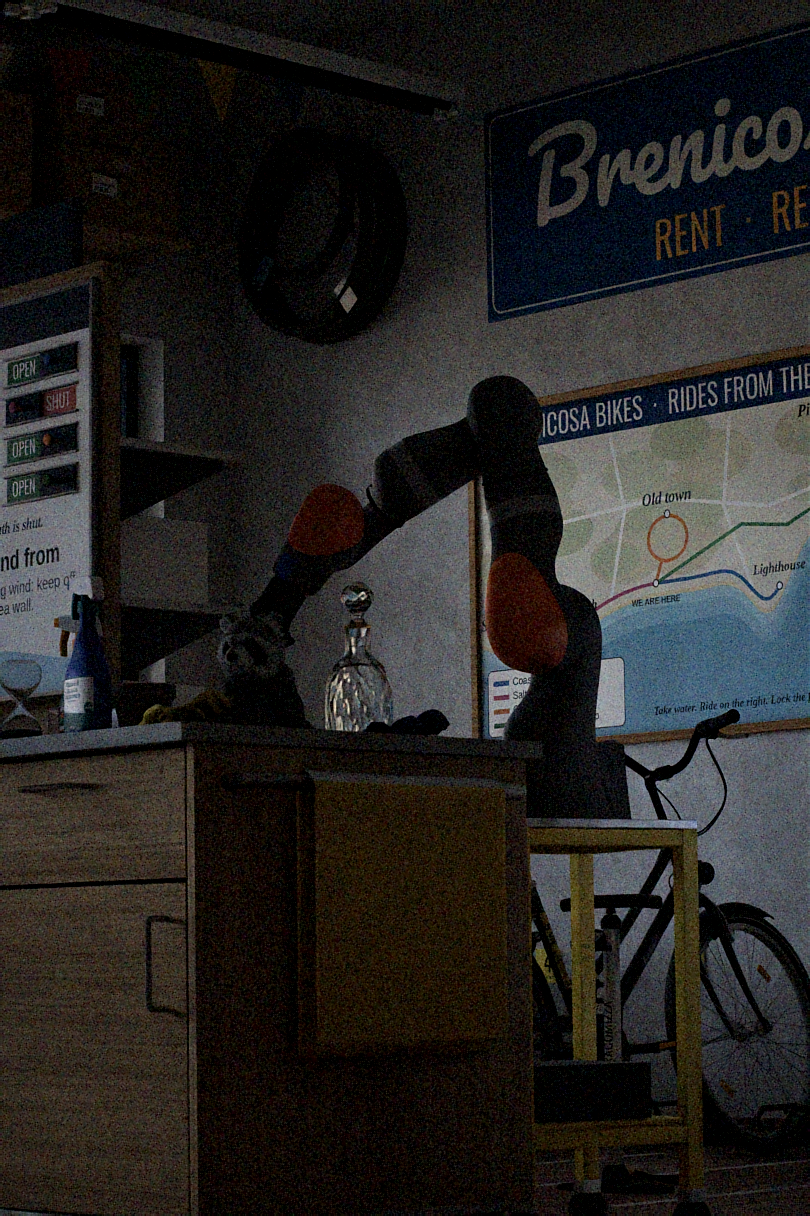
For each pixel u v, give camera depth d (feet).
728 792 27.815
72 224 18.369
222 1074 15.282
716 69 28.493
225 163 33.569
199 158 33.314
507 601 18.137
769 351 27.847
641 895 21.932
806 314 27.559
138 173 31.247
